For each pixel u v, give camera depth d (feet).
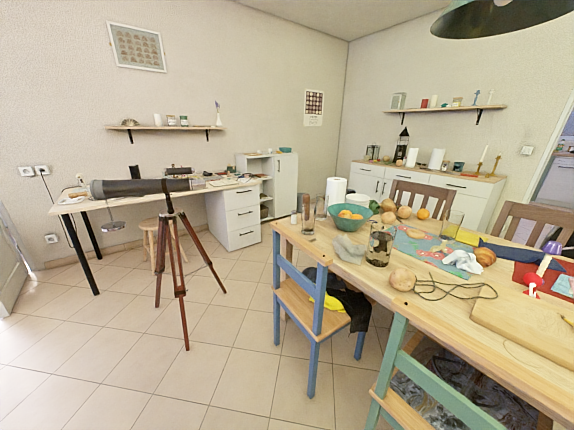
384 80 9.893
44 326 4.866
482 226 7.514
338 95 11.557
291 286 4.008
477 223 7.054
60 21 5.460
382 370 2.255
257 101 9.061
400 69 9.274
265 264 7.134
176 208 4.336
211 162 8.729
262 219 9.942
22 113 5.558
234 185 6.948
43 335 4.660
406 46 8.920
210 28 7.326
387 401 2.344
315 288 2.884
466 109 7.696
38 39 5.350
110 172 6.956
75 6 5.525
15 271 5.884
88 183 6.726
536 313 2.148
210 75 7.756
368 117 10.883
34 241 6.424
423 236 3.654
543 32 6.175
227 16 7.506
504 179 7.199
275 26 8.550
